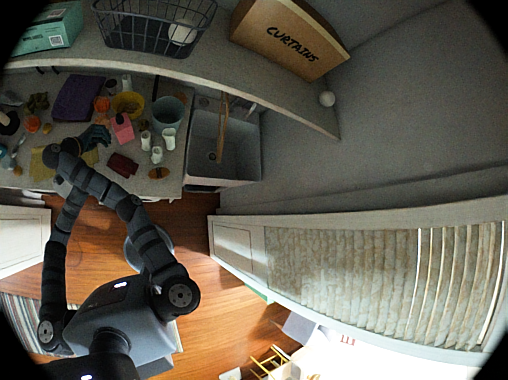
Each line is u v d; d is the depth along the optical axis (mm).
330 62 421
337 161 629
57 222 243
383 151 464
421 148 348
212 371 1233
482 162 179
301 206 724
